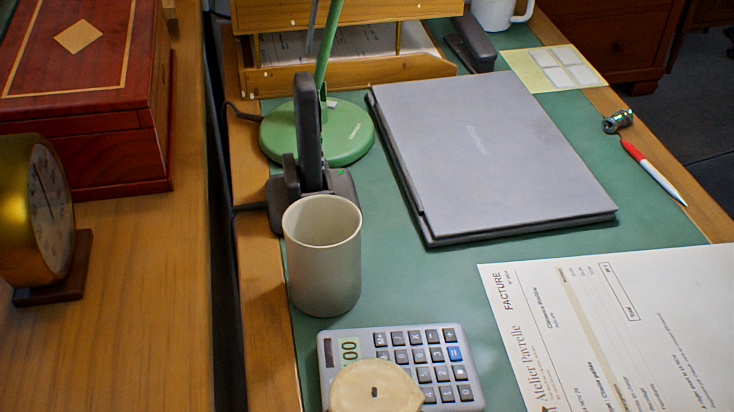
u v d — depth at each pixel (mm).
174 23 712
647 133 935
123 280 434
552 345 659
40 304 417
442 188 809
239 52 1007
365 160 888
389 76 1018
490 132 898
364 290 715
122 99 450
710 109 2370
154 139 472
